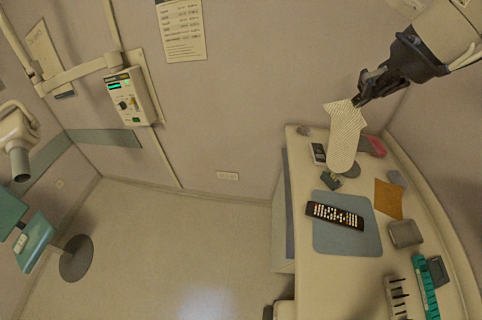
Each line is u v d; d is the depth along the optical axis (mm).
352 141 299
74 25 425
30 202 715
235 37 502
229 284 904
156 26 479
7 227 410
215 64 590
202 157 1037
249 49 530
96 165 1452
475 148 196
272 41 495
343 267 291
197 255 1054
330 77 549
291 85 610
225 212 1332
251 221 1267
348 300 233
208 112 773
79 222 1140
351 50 451
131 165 1281
